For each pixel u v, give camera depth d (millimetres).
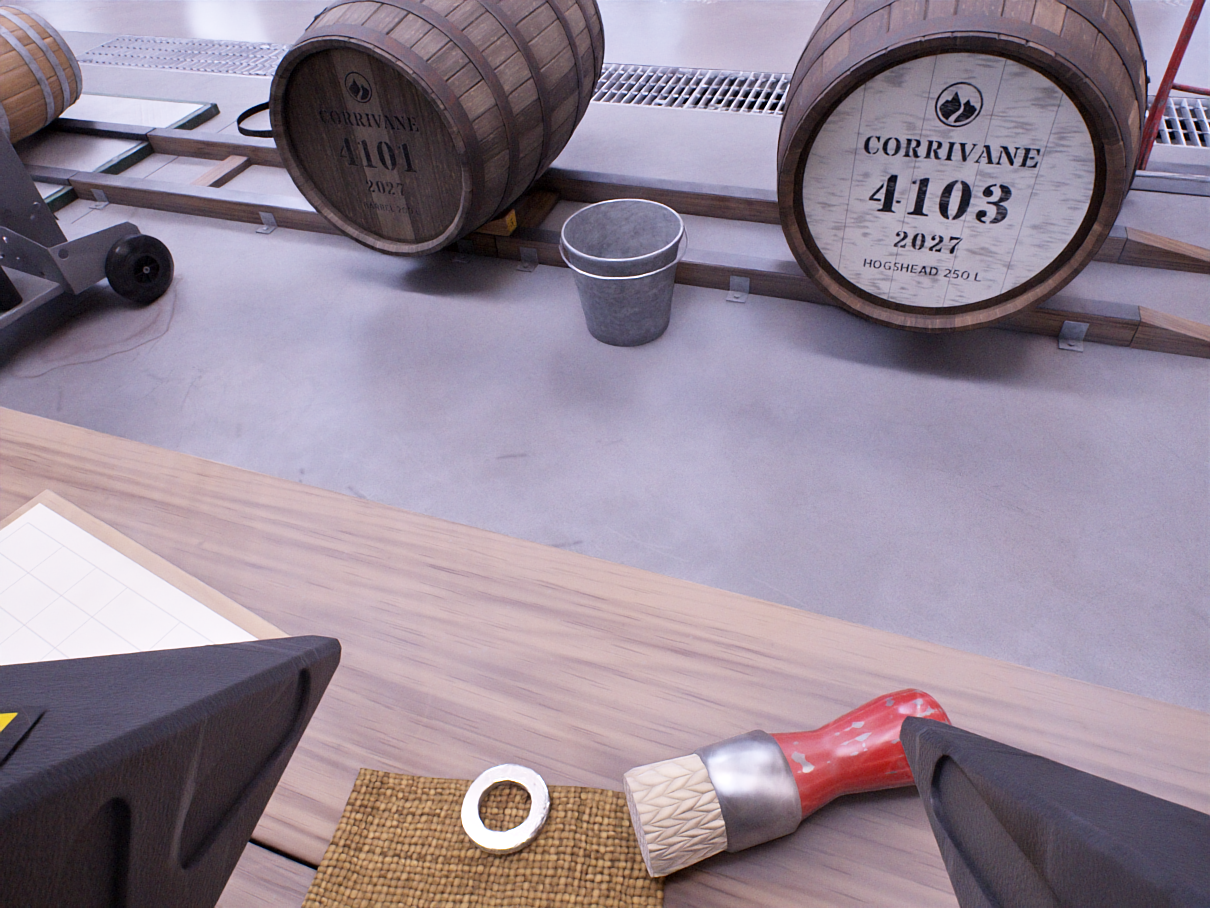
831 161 1585
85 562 422
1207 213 2231
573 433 1764
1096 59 1350
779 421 1747
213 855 67
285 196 2700
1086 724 329
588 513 1594
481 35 1878
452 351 2011
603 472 1672
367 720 352
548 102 2060
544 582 399
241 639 380
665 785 286
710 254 2114
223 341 2111
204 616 391
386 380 1945
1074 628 1338
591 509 1601
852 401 1777
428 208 2021
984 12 1355
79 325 2214
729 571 1470
